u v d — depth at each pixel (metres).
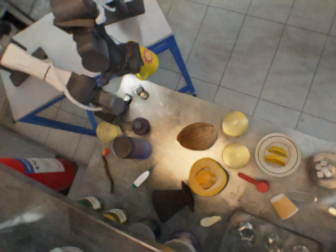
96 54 0.481
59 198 0.450
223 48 1.807
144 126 0.872
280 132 0.822
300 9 1.734
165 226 0.855
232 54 1.788
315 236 0.761
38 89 1.003
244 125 0.780
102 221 0.426
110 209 0.901
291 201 0.788
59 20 0.466
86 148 1.916
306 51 1.689
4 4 1.633
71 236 0.432
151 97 0.927
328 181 0.761
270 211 0.796
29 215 0.453
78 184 1.381
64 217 0.439
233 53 1.787
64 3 0.453
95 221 0.427
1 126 2.096
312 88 1.651
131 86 0.949
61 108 2.007
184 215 0.847
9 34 1.959
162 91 0.921
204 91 1.792
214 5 1.865
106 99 0.697
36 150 1.771
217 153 0.853
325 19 1.692
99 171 0.929
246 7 1.814
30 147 1.788
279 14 1.759
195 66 1.830
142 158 0.842
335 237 0.750
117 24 0.970
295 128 1.639
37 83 1.008
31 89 1.011
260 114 1.695
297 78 1.678
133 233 0.426
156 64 0.757
